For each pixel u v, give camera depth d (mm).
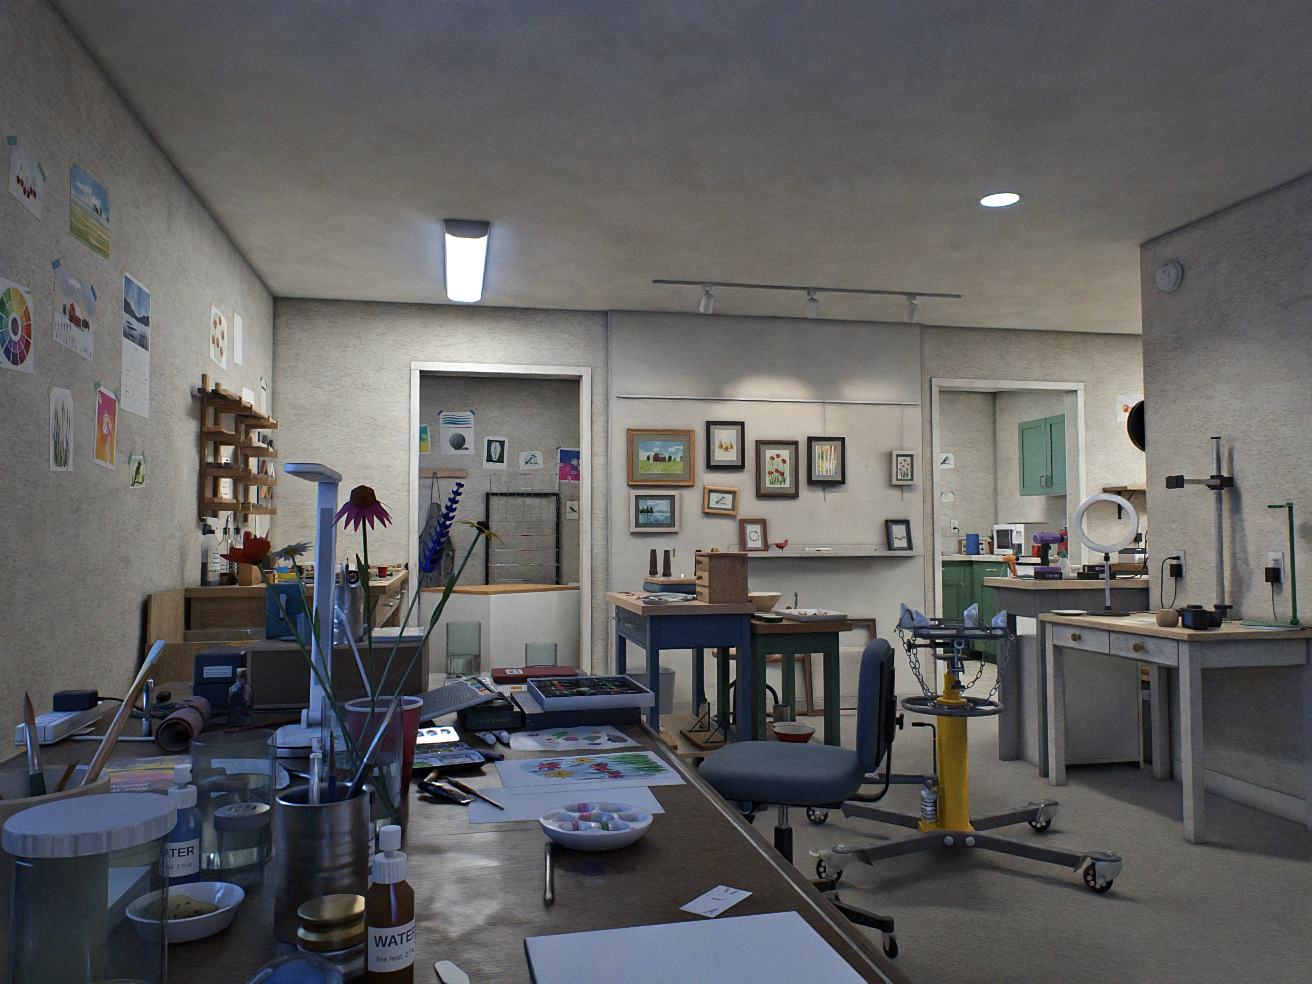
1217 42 2694
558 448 8402
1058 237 4455
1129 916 2789
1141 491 6570
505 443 8313
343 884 798
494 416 8306
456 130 3261
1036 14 2546
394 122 3197
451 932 809
